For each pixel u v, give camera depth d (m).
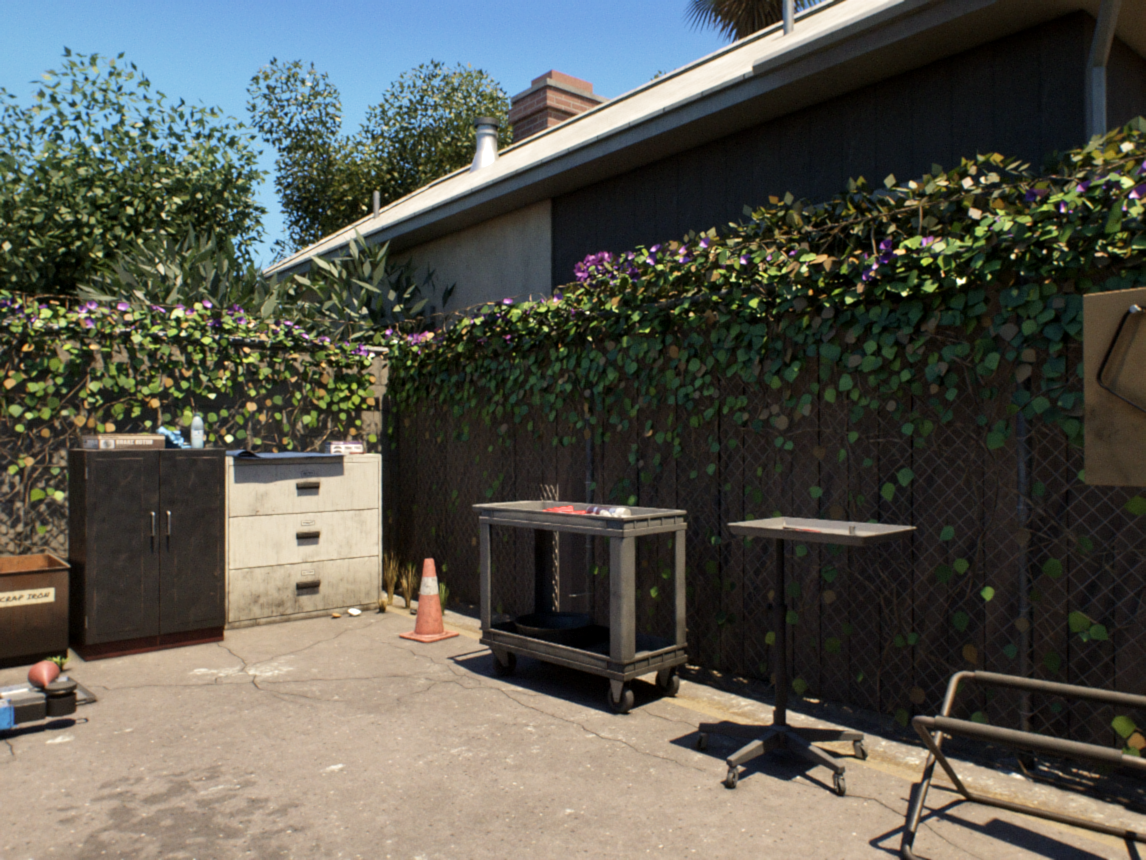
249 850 2.424
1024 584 2.983
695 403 4.149
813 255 3.528
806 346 3.607
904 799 2.749
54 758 3.132
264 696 3.879
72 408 5.184
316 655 4.613
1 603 4.335
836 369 3.506
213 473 4.901
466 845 2.449
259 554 5.363
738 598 3.866
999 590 3.033
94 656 4.521
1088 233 2.705
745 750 2.902
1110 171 3.143
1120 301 2.223
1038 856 2.372
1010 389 2.971
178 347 5.804
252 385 5.902
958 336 3.112
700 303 4.242
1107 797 2.758
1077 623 2.791
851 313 3.462
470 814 2.651
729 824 2.576
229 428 6.015
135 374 5.421
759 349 3.777
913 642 3.228
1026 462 2.983
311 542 5.573
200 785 2.882
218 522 4.918
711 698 3.824
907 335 3.241
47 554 5.041
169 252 6.761
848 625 3.452
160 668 4.362
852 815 2.634
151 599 4.682
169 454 4.749
